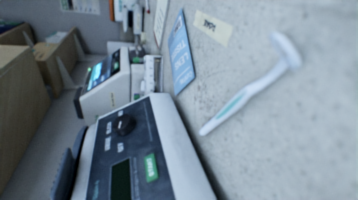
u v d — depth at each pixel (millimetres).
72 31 1152
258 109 130
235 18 154
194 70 245
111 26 1335
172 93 358
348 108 78
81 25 1274
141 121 270
